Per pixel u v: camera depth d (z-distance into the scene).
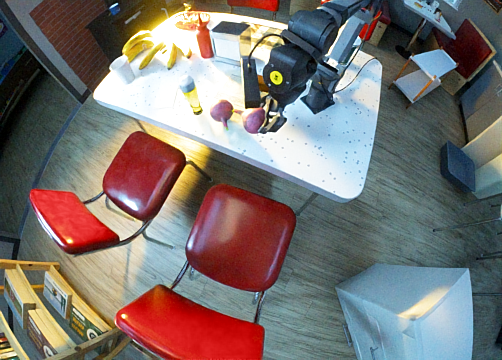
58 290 0.883
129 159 0.854
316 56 0.275
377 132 1.470
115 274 1.127
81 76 1.385
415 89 1.520
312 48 0.267
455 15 1.200
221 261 0.732
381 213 1.274
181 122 0.607
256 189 1.321
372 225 1.250
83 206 0.636
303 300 1.114
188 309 0.509
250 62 0.373
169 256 1.186
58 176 1.343
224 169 1.361
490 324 0.830
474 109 1.300
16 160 1.415
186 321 0.449
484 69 1.351
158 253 1.189
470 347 0.321
